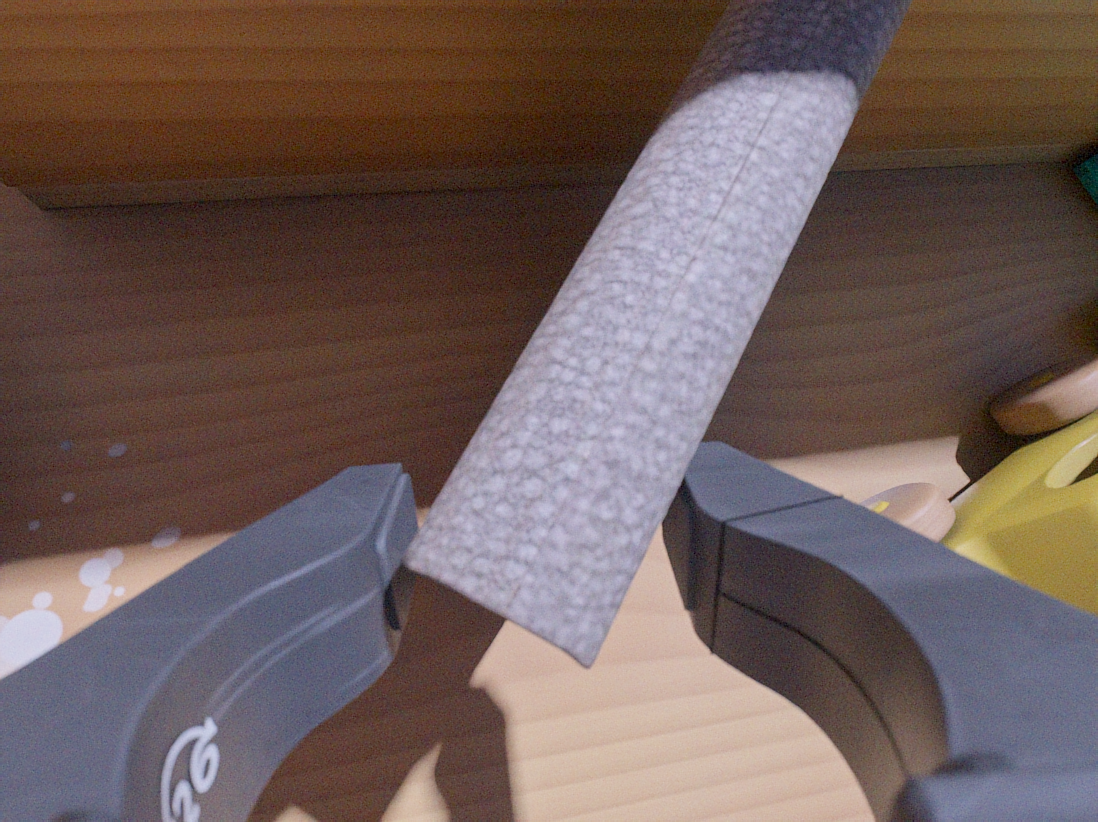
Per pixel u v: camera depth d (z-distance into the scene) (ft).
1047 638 0.181
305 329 0.589
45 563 0.515
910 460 0.651
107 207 0.588
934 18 0.496
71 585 0.514
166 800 0.180
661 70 0.509
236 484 0.550
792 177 0.304
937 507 0.529
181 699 0.197
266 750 0.241
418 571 0.245
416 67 0.469
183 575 0.241
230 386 0.568
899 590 0.205
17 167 0.513
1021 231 0.739
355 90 0.483
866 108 0.600
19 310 0.556
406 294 0.612
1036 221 0.746
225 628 0.217
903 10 0.350
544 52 0.472
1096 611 0.474
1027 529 0.487
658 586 0.584
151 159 0.526
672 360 0.271
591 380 0.263
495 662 0.548
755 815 0.551
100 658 0.199
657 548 0.592
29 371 0.546
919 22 0.497
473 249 0.632
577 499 0.251
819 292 0.680
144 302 0.573
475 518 0.247
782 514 0.254
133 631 0.211
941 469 0.654
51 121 0.470
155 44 0.417
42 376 0.547
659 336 0.273
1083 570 0.471
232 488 0.549
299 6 0.404
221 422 0.560
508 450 0.256
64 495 0.527
